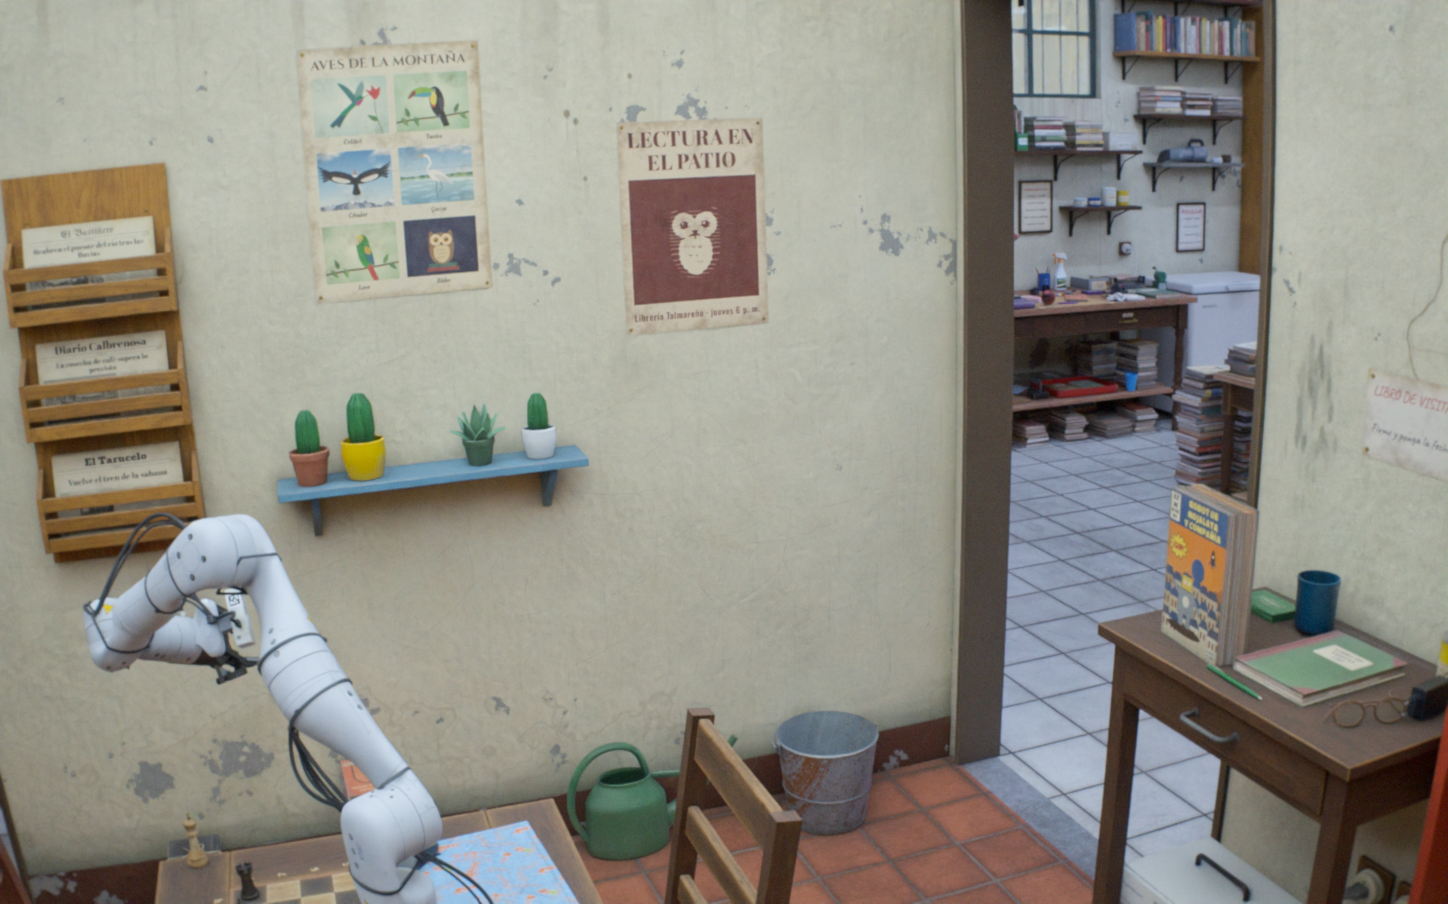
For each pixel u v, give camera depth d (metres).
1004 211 3.285
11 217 2.544
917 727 3.654
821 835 3.322
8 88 2.489
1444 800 1.678
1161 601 4.839
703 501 3.267
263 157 2.716
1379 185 1.957
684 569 3.294
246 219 2.735
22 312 2.598
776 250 3.176
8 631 2.748
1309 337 2.169
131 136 2.607
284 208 2.758
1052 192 7.667
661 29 2.948
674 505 3.243
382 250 2.853
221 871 1.878
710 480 3.260
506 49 2.840
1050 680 4.198
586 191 2.982
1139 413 7.480
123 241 2.626
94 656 1.693
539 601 3.181
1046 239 7.747
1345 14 1.961
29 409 2.581
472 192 2.891
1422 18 1.805
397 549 3.028
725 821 3.414
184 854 2.894
